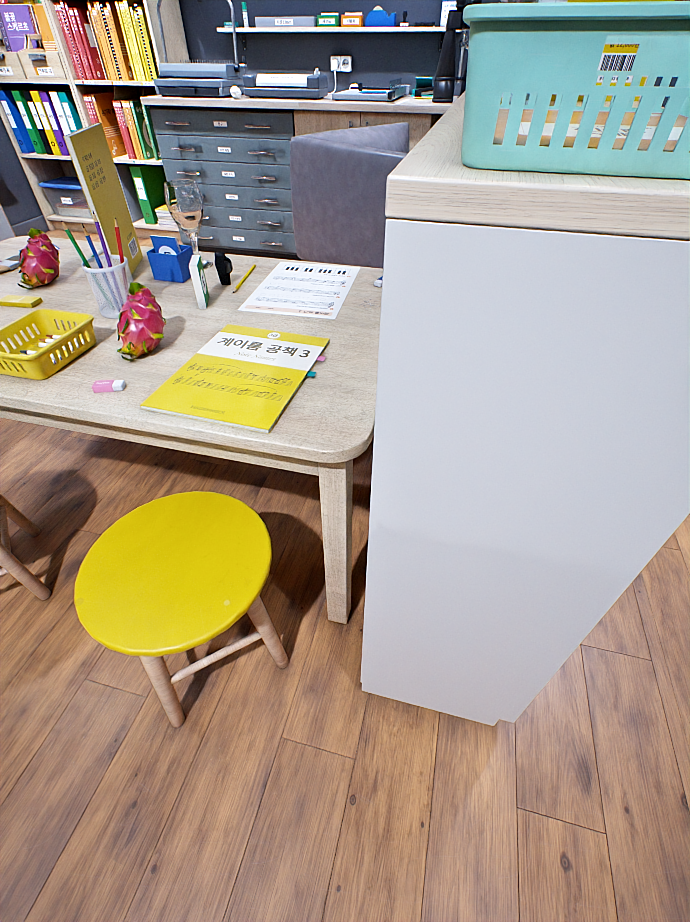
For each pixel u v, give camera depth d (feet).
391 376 1.222
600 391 1.102
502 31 0.778
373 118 6.836
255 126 7.171
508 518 1.485
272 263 3.661
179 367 2.455
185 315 2.936
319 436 2.021
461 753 2.679
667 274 0.898
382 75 7.863
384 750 2.688
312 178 5.356
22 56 8.086
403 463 1.433
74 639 3.186
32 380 2.352
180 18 7.936
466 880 2.268
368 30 7.240
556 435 1.219
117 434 2.418
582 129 0.848
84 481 4.352
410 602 2.006
